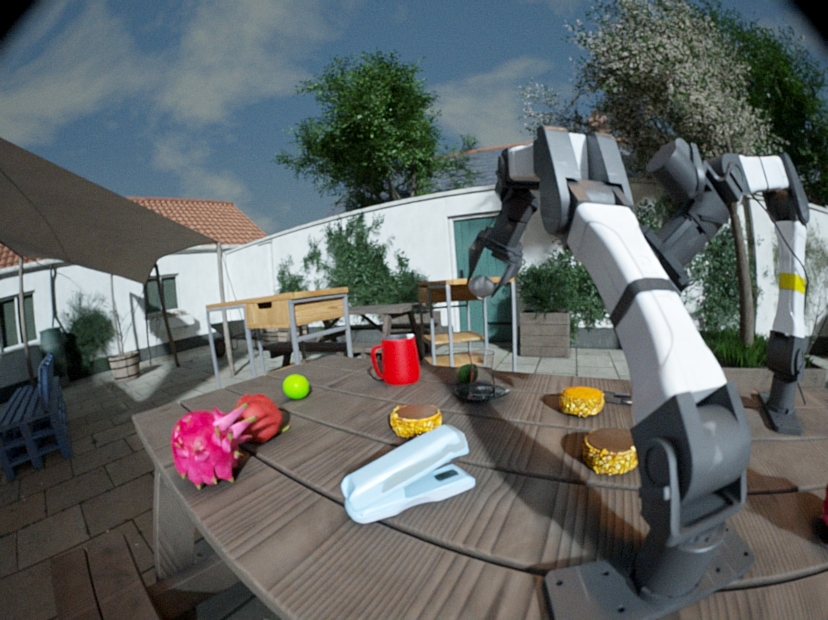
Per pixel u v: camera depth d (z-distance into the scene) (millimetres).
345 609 186
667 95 1607
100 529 877
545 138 270
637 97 2047
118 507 1093
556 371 3210
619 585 160
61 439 1386
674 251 289
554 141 267
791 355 256
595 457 332
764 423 298
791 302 256
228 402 678
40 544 534
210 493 328
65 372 3555
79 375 4105
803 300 242
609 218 242
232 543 248
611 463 316
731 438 124
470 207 4480
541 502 299
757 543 126
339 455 439
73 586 247
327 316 1966
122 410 2570
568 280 3679
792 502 134
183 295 6512
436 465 317
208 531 260
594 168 288
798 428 224
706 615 98
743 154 1973
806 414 251
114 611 258
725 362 1859
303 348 2355
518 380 715
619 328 228
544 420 496
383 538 271
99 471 1371
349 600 196
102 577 324
